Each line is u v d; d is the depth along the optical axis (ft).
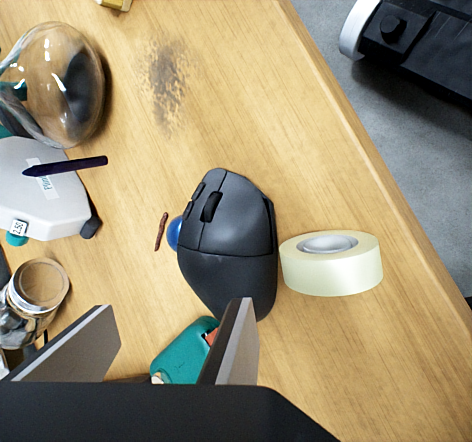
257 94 0.776
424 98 2.993
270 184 0.794
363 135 0.695
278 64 0.731
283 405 0.188
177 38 0.902
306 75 0.696
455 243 3.025
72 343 0.374
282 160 0.763
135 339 1.285
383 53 2.572
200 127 0.902
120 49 1.060
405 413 0.680
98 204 1.292
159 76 0.966
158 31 0.942
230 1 0.780
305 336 0.800
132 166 1.117
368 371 0.714
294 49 0.703
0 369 1.706
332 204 0.706
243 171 0.837
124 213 1.191
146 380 1.161
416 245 0.619
